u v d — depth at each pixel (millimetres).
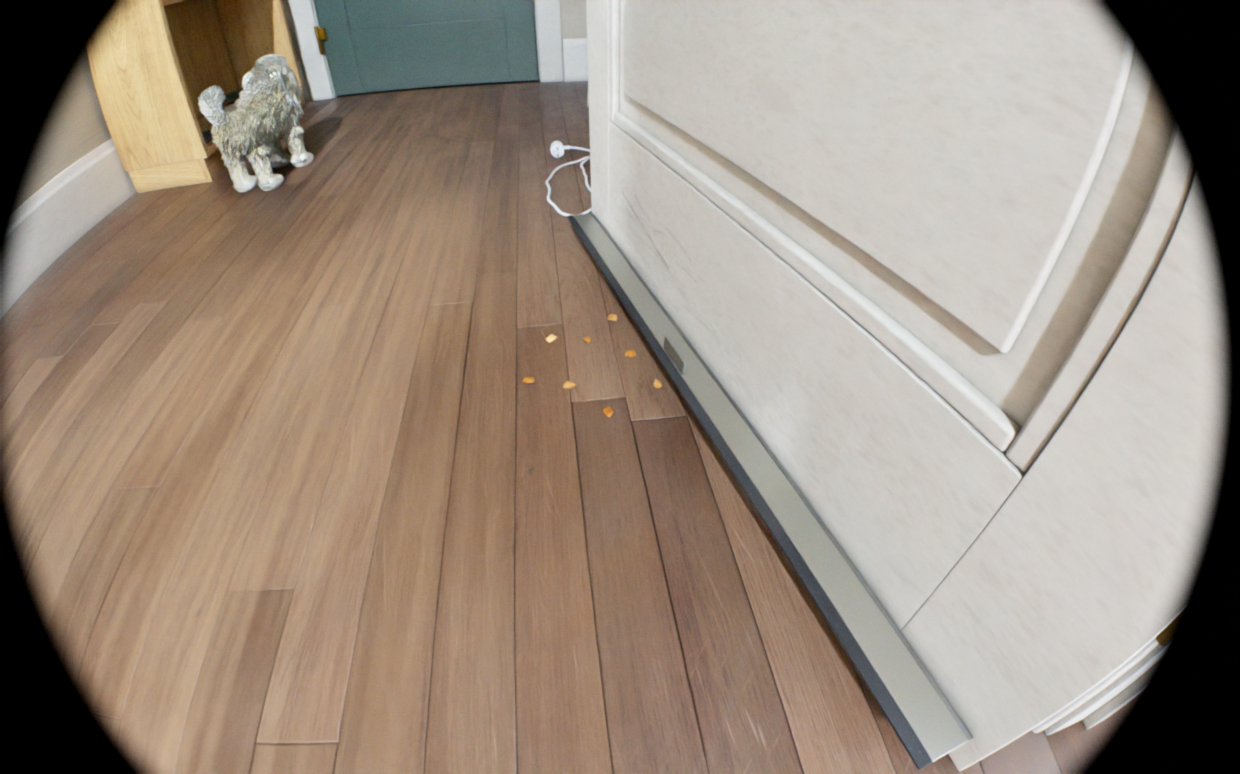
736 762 389
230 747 383
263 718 404
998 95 255
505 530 554
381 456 632
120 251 1093
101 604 469
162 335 832
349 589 501
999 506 305
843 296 410
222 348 801
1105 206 223
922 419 355
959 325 325
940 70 285
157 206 1294
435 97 2071
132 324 860
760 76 451
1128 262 210
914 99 308
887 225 356
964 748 356
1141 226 200
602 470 615
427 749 395
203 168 1384
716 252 591
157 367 766
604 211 964
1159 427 206
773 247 487
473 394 716
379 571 517
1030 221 257
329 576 511
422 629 472
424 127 1724
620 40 750
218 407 697
